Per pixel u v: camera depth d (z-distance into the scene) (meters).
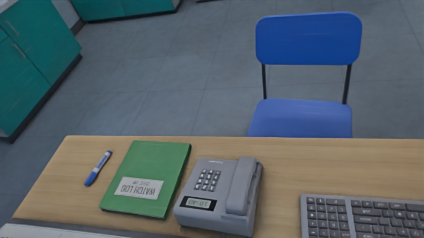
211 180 0.758
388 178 0.701
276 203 0.721
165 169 0.849
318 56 1.141
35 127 2.435
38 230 0.781
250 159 0.758
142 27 3.263
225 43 2.642
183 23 3.101
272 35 1.154
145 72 2.626
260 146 0.850
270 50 1.197
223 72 2.354
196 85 2.321
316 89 1.976
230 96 2.134
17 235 0.777
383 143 0.767
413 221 0.614
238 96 2.113
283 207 0.711
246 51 2.477
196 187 0.739
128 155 0.924
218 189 0.726
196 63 2.535
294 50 1.160
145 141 0.949
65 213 0.853
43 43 2.559
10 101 2.266
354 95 1.862
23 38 2.379
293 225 0.677
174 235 0.698
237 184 0.679
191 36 2.875
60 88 2.769
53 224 0.794
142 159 0.898
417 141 0.749
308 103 1.294
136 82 2.549
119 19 3.538
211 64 2.471
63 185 0.929
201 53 2.624
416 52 1.993
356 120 1.728
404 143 0.753
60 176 0.959
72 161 0.994
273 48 1.187
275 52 1.195
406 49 2.035
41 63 2.536
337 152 0.779
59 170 0.979
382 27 2.259
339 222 0.638
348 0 2.631
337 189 0.711
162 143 0.924
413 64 1.925
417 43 2.050
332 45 1.096
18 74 2.332
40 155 2.179
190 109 2.140
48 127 2.393
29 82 2.423
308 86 2.013
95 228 0.755
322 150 0.794
